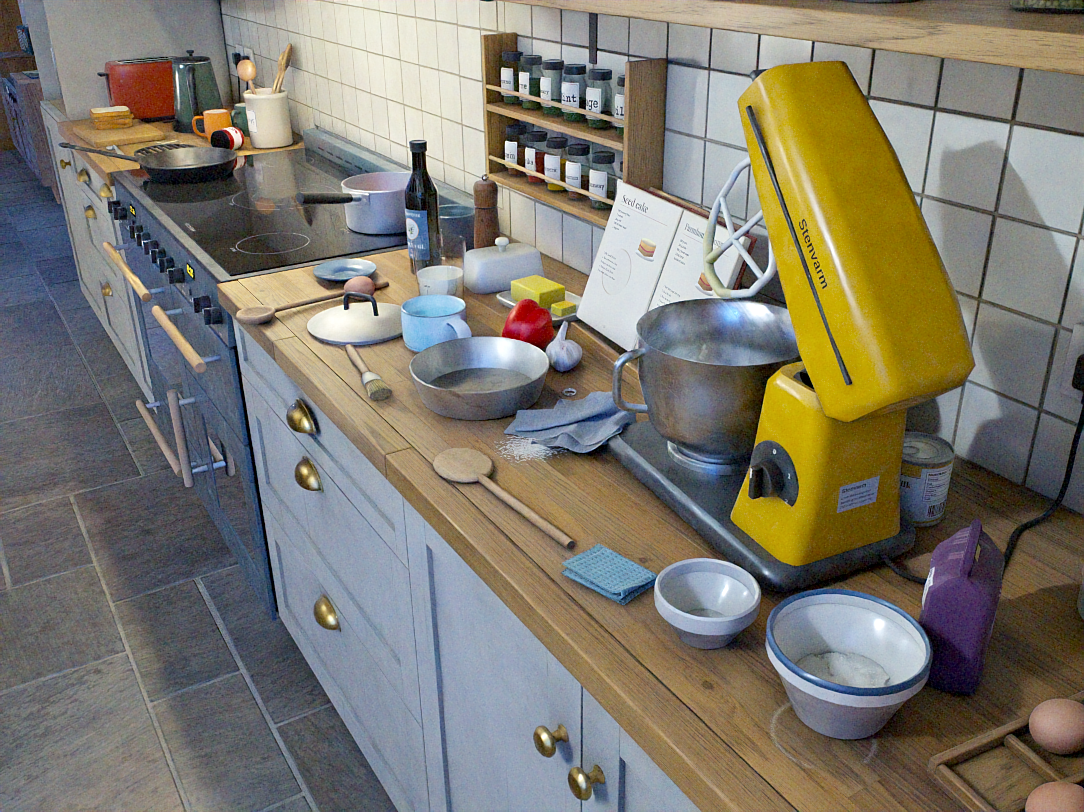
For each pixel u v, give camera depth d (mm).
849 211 903
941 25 879
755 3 1063
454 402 1379
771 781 816
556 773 1131
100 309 3889
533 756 1199
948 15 923
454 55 2186
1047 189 1099
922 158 1227
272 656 2346
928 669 819
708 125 1543
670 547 1116
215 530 2829
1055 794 739
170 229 2263
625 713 910
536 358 1496
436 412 1415
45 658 2350
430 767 1547
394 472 1298
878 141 942
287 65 3051
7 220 5741
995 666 936
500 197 2164
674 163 1633
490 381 1498
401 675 1563
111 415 3494
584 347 1618
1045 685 912
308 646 2095
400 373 1545
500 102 1975
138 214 2571
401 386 1503
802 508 1004
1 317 4353
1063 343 1126
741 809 791
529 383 1391
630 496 1214
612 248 1607
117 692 2244
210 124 3063
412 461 1298
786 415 1000
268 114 2982
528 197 2067
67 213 4085
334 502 1655
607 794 1030
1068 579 1055
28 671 2310
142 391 3660
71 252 5181
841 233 896
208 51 3640
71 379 3762
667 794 921
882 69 1246
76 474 3122
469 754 1399
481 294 1859
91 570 2664
